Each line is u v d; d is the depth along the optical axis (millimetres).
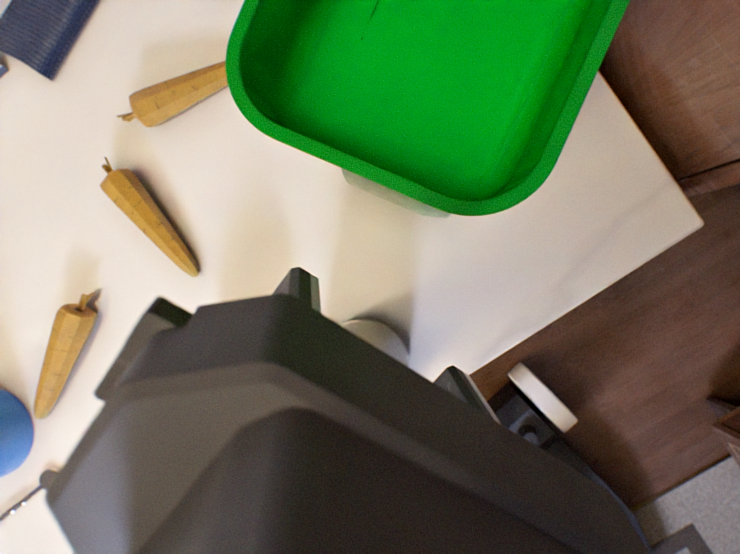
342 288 430
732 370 1260
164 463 67
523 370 1180
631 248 406
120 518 70
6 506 466
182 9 442
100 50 450
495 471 79
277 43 216
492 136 237
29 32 444
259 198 437
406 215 424
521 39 237
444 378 160
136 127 448
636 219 405
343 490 56
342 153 188
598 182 408
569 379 1302
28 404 462
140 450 65
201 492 62
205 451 66
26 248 460
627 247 406
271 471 54
